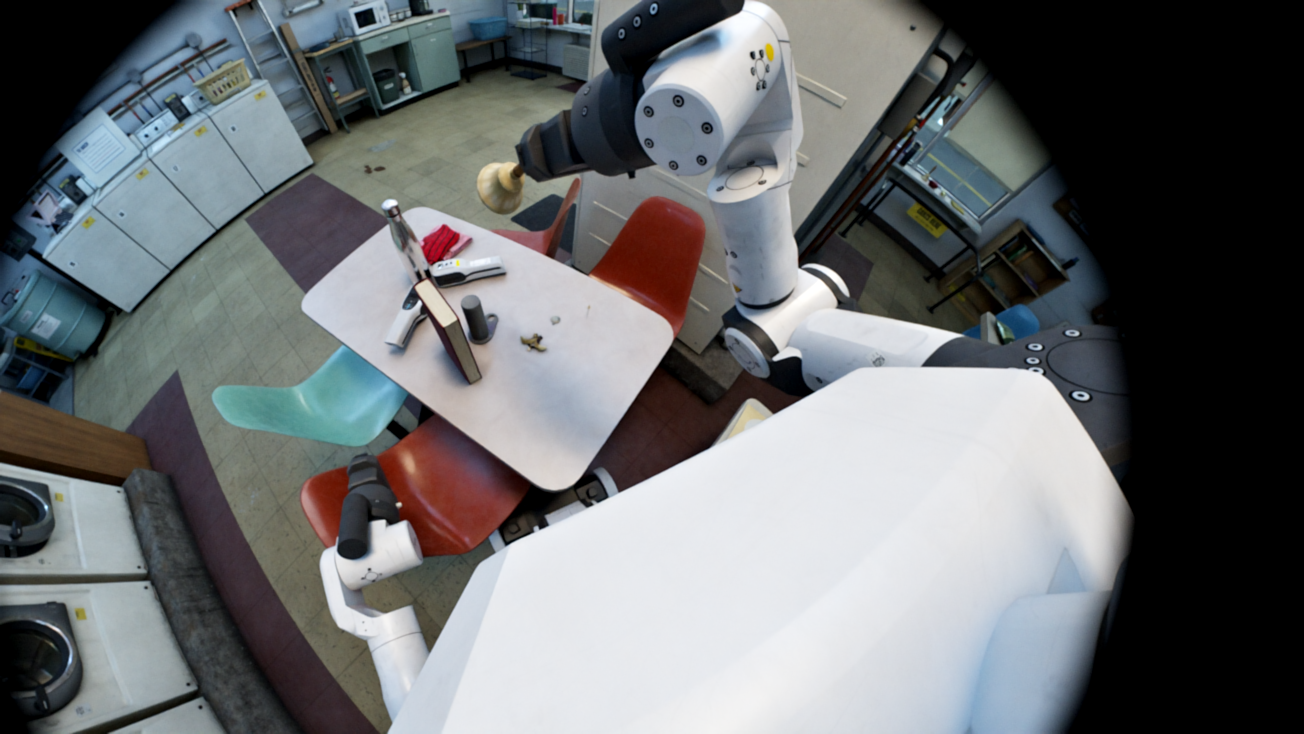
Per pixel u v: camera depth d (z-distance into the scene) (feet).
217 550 4.220
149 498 3.822
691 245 2.945
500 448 2.223
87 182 3.674
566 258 5.957
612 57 0.452
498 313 2.577
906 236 6.527
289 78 6.203
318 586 4.125
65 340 4.755
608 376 2.394
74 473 2.968
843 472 0.185
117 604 2.546
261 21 4.301
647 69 0.460
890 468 0.167
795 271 0.782
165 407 5.063
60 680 1.377
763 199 0.583
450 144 7.663
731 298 3.392
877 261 6.471
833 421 0.241
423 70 8.109
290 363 5.278
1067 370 0.198
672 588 0.164
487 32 8.738
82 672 1.642
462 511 3.062
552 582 0.201
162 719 2.153
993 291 5.026
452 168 7.164
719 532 0.187
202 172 5.392
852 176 2.477
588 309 2.581
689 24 0.321
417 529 2.760
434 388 2.365
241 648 3.670
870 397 0.249
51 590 1.797
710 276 3.373
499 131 7.885
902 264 6.554
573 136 0.682
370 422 3.312
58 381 5.528
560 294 2.640
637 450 4.755
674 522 0.211
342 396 3.467
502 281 2.690
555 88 9.270
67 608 1.898
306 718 3.527
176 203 5.378
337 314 2.614
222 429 4.883
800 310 0.850
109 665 2.010
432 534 2.820
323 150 8.110
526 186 6.796
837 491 0.173
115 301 5.466
